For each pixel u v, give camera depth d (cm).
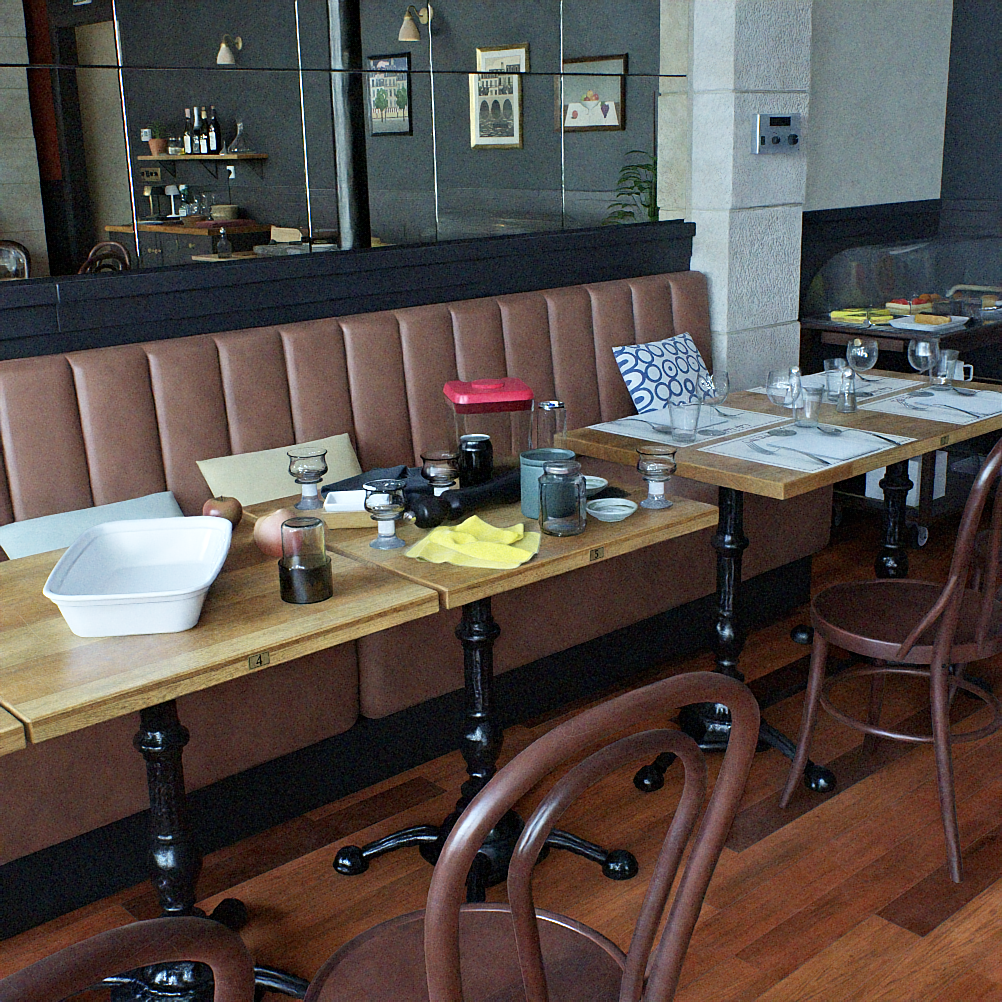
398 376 337.7
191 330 309.4
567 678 338.5
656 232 408.4
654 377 384.0
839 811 283.6
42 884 248.0
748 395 338.0
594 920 246.6
